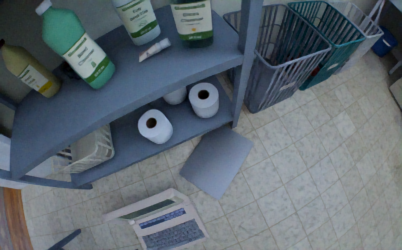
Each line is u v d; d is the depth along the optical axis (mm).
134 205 481
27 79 253
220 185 692
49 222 649
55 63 407
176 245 578
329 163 688
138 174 752
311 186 661
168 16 415
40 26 267
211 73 347
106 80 335
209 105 586
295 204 641
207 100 594
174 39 370
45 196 718
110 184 740
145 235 605
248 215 648
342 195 618
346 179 644
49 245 581
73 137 308
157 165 762
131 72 343
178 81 325
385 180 589
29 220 639
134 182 738
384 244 431
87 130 316
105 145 582
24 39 253
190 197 698
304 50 611
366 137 705
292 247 564
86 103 327
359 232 518
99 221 666
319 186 655
